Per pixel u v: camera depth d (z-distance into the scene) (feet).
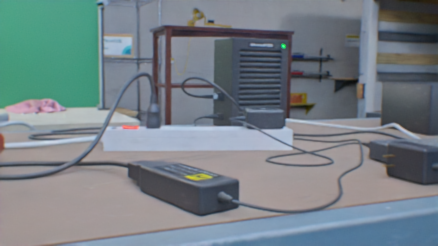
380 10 19.337
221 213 1.500
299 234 1.378
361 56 19.102
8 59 9.067
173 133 2.640
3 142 2.259
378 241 1.506
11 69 9.107
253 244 1.318
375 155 2.413
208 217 1.458
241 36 8.761
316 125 3.982
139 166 1.788
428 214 1.584
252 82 3.553
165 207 1.557
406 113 3.610
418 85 3.482
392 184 1.921
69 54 9.514
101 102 9.811
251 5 24.065
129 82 2.440
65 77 9.529
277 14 24.727
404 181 1.977
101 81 9.766
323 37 26.041
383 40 19.562
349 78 26.023
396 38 19.831
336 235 1.434
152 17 22.070
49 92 9.435
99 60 9.768
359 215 1.511
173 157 2.444
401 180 1.995
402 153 1.987
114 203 1.595
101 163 2.085
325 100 26.546
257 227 1.381
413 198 1.734
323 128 3.779
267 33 8.909
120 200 1.633
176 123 23.109
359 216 1.500
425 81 20.755
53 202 1.597
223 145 2.678
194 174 1.590
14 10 9.020
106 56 10.845
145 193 1.729
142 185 1.724
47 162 2.173
